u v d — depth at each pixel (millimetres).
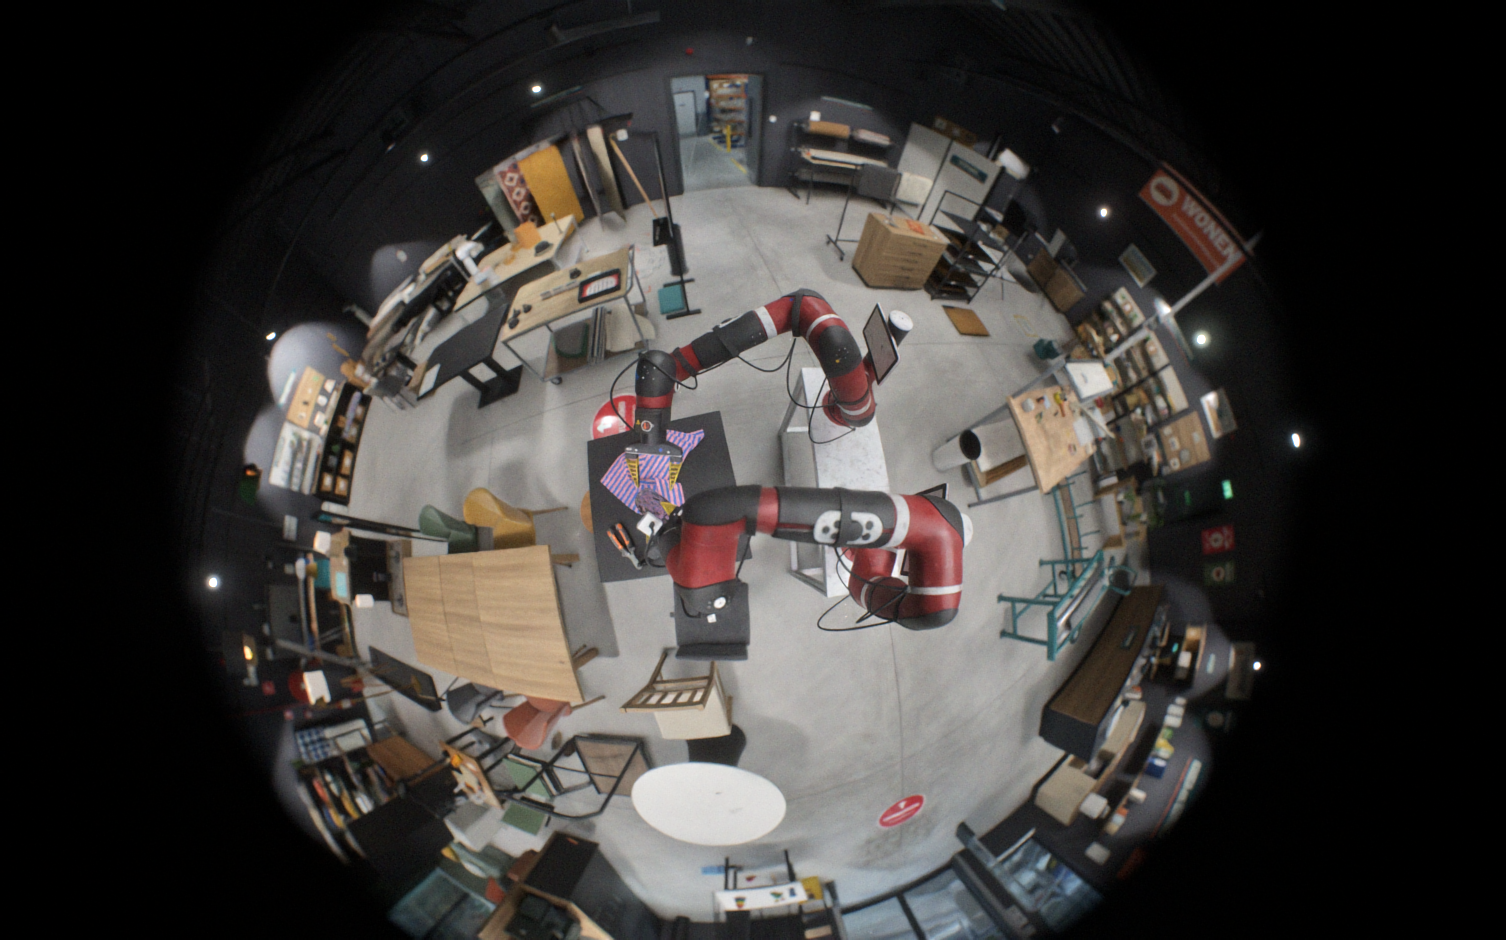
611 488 1032
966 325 2614
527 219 2453
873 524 355
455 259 2511
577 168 2553
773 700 1564
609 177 2455
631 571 940
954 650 1581
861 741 1378
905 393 2316
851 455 1191
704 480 1044
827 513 355
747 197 3607
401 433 2308
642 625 1754
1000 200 3085
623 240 3187
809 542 373
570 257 2792
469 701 926
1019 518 1905
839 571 1041
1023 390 1215
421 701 1076
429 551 1825
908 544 379
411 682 1165
